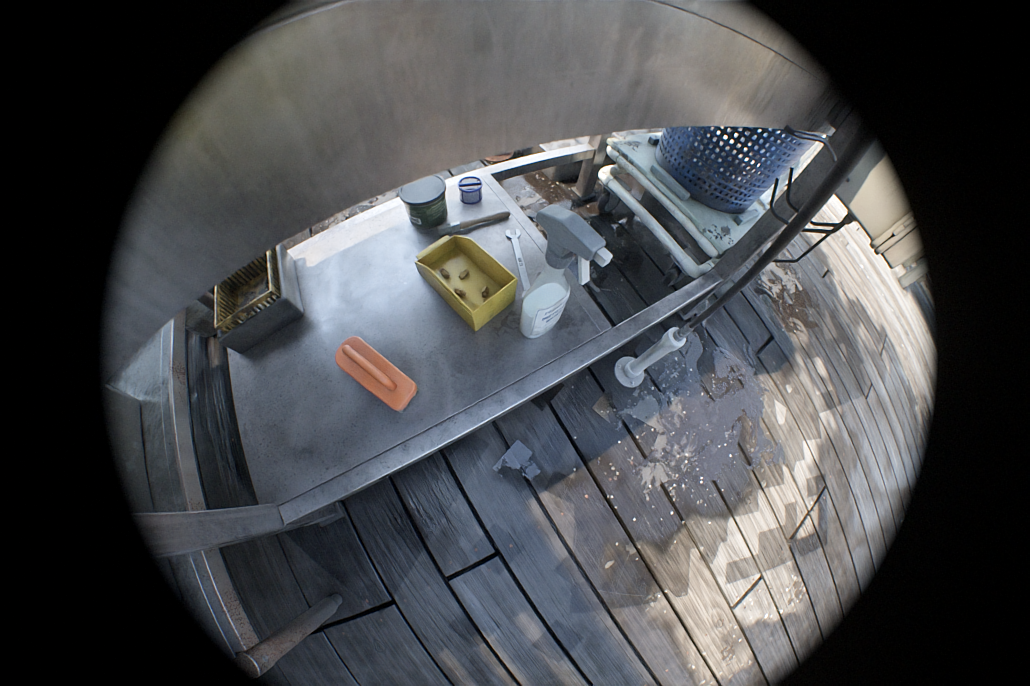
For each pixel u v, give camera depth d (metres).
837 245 1.191
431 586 0.556
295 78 0.055
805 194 0.371
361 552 0.567
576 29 0.080
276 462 0.429
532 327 0.499
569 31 0.080
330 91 0.065
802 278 1.009
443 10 0.058
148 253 0.059
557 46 0.086
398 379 0.459
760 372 0.812
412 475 0.647
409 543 0.589
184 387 0.378
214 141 0.053
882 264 1.257
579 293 0.595
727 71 0.122
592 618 0.546
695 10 0.077
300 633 0.332
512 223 0.653
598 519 0.638
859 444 0.736
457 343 0.538
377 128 0.087
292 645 0.298
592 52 0.093
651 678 0.474
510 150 0.129
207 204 0.066
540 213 0.328
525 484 0.660
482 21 0.067
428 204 0.561
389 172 0.107
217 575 0.260
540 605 0.555
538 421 0.716
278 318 0.491
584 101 0.118
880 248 0.226
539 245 0.634
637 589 0.575
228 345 0.449
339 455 0.448
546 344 0.549
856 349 0.905
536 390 0.520
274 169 0.075
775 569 0.581
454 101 0.093
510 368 0.528
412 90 0.080
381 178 0.107
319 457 0.443
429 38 0.065
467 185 0.642
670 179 0.661
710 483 0.679
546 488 0.660
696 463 0.697
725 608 0.546
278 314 0.483
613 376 0.771
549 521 0.635
